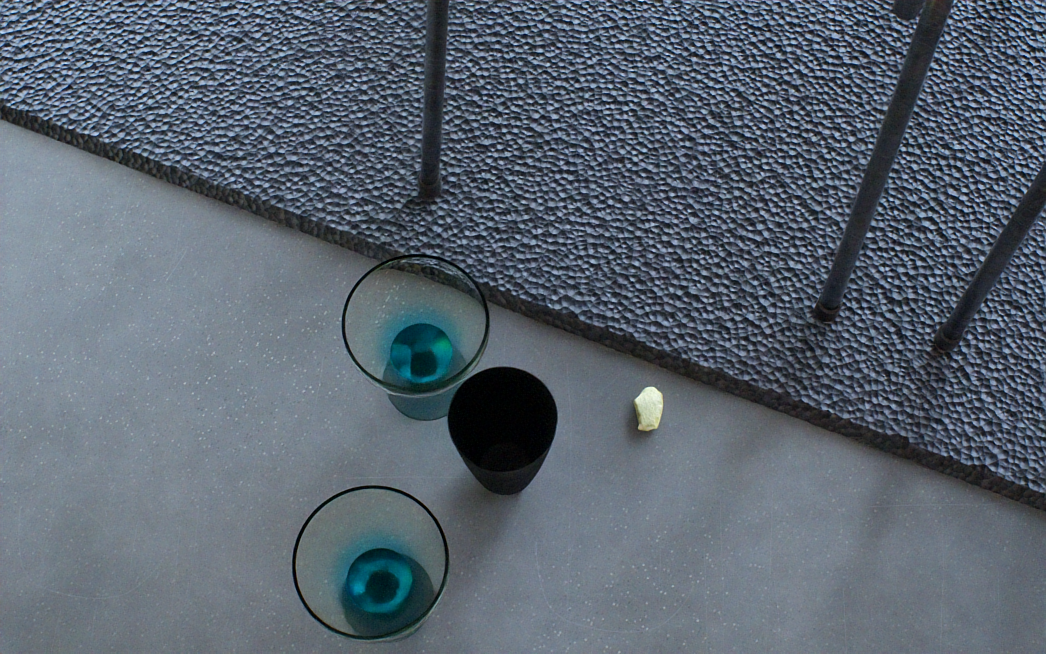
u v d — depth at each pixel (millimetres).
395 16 1470
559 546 1268
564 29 1460
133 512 1286
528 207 1383
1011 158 1396
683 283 1350
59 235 1394
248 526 1279
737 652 1230
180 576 1263
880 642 1230
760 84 1432
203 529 1279
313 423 1316
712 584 1253
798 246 1363
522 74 1441
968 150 1400
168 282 1372
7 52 1462
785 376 1313
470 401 1213
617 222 1376
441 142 1412
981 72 1434
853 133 1409
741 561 1260
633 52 1448
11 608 1254
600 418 1313
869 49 1446
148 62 1454
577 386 1325
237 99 1435
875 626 1236
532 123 1419
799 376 1313
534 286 1351
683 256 1361
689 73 1438
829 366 1316
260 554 1269
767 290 1346
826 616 1240
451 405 1173
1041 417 1293
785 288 1346
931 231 1367
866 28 1456
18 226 1398
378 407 1320
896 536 1266
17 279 1376
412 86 1437
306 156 1409
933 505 1276
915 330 1328
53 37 1468
